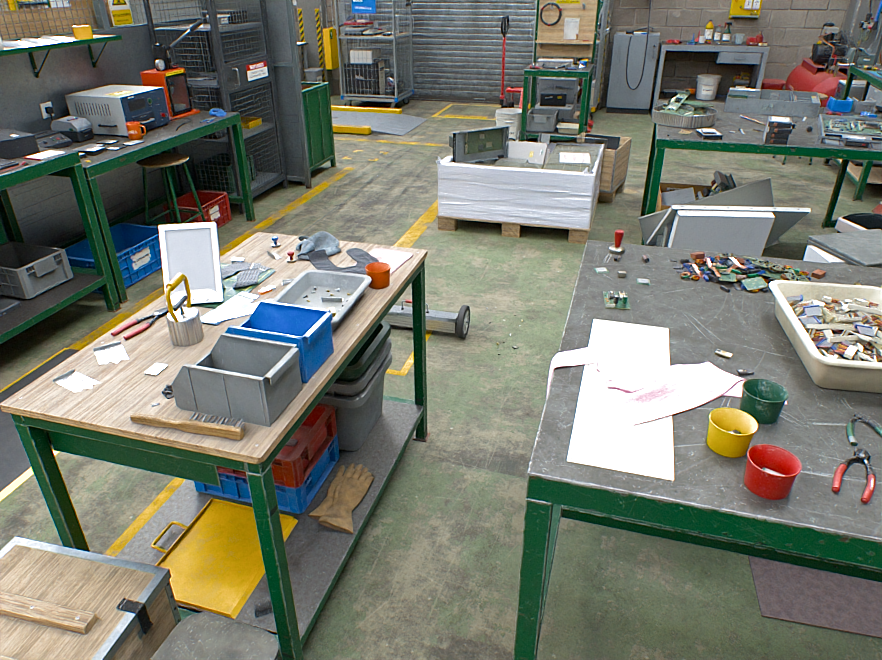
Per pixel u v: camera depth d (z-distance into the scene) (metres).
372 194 5.583
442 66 9.253
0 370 3.165
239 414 1.433
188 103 4.606
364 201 5.417
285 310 1.678
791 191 5.566
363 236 4.710
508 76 9.062
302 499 2.046
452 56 9.153
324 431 2.142
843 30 7.709
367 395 2.228
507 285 3.966
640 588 2.029
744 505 1.123
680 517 1.148
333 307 1.885
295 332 1.702
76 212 4.258
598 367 1.494
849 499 1.134
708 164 6.341
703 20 8.149
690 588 2.027
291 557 1.927
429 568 2.102
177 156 4.304
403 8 9.040
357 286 2.008
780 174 6.020
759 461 1.185
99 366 1.647
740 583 2.042
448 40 9.066
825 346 1.476
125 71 4.500
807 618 1.925
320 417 2.148
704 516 1.133
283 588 1.548
